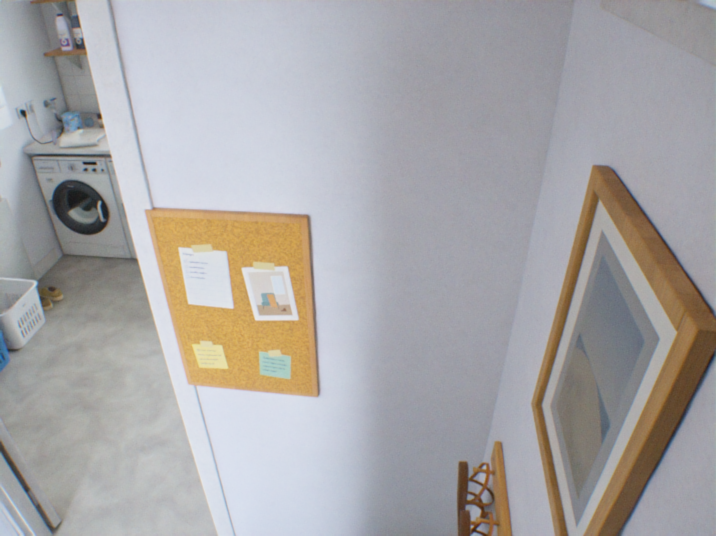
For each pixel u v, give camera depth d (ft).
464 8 2.639
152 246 3.678
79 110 13.364
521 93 2.838
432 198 3.254
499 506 3.417
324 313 3.864
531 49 2.706
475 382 4.059
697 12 1.325
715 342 1.189
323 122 3.072
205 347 4.131
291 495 5.222
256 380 4.277
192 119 3.157
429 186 3.212
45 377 9.953
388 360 4.042
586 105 2.325
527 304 3.301
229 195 3.418
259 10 2.765
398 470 4.781
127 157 3.312
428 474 4.762
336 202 3.352
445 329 3.807
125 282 12.623
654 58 1.633
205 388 4.487
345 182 3.267
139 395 9.590
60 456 8.436
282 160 3.237
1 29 10.825
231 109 3.094
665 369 1.313
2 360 10.055
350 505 5.192
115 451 8.545
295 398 4.410
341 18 2.741
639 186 1.724
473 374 4.015
